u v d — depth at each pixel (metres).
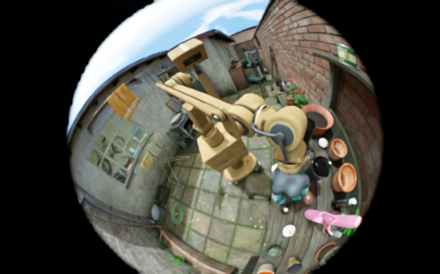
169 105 2.277
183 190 1.644
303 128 0.110
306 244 0.129
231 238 0.812
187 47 0.277
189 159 2.114
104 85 0.438
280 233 0.246
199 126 0.570
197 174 1.739
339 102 0.265
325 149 0.350
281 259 0.136
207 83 0.508
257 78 2.697
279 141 0.128
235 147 0.739
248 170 1.091
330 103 0.332
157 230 1.131
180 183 1.791
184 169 1.990
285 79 1.405
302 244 0.142
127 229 0.496
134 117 1.423
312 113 0.451
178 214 1.334
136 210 1.075
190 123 2.737
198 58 0.356
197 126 0.603
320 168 0.202
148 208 1.365
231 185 1.324
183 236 0.999
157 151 1.593
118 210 0.672
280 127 0.125
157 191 1.698
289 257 0.120
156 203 1.601
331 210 0.164
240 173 1.113
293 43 0.445
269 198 0.979
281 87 1.338
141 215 1.126
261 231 0.747
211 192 1.388
